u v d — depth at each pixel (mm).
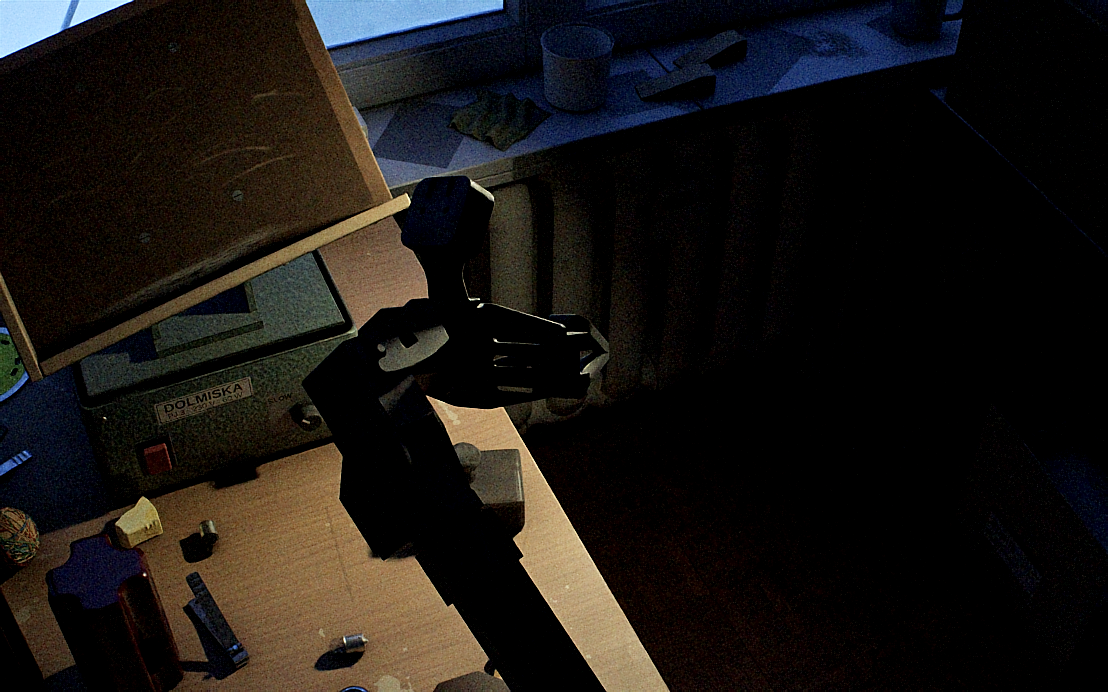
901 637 2020
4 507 1235
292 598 1177
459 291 835
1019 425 2340
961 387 2404
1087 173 1598
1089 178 1597
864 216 2187
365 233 1533
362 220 1162
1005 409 2368
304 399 1251
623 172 1850
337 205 1210
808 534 2160
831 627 2033
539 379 831
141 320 1101
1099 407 2376
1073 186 1630
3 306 1063
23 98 1117
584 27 1715
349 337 1226
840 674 1973
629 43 1823
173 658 1083
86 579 999
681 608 2054
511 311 839
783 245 2074
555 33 1710
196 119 1168
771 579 2096
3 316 1063
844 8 1930
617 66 1793
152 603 1028
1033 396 2392
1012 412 2363
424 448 771
